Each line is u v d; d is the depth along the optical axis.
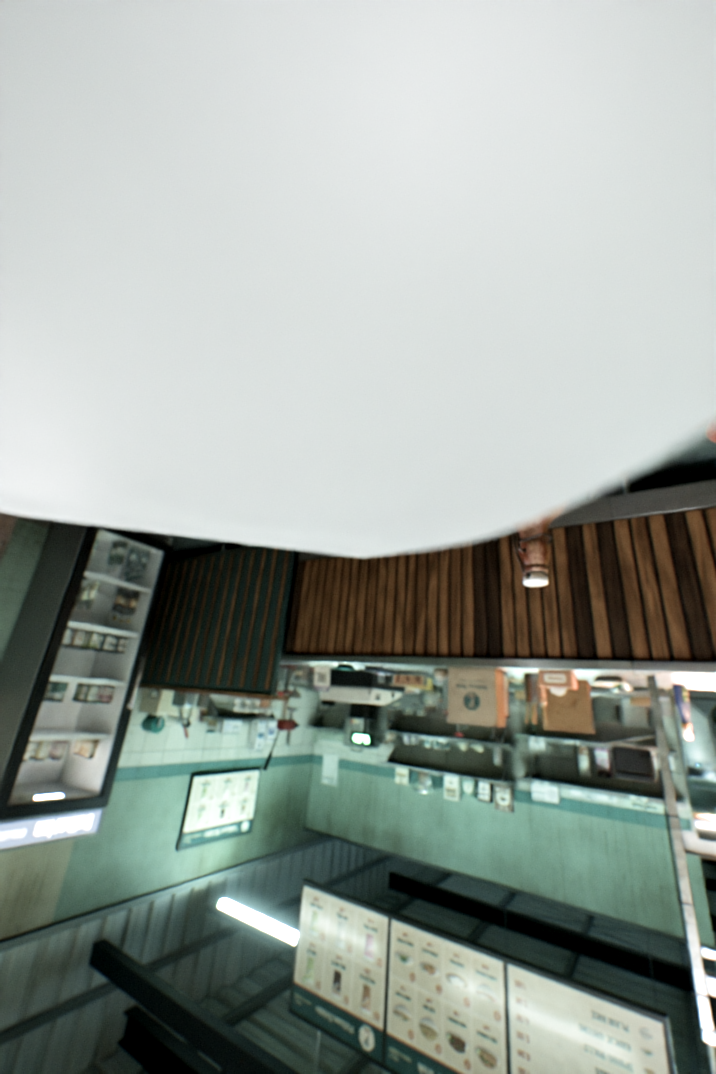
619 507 1.878
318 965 2.191
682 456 1.851
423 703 4.059
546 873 3.575
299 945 2.276
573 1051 1.605
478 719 1.883
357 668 2.621
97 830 2.577
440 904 5.649
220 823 3.961
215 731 3.932
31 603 2.857
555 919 5.748
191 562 3.451
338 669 2.679
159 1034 2.941
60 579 2.747
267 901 4.357
